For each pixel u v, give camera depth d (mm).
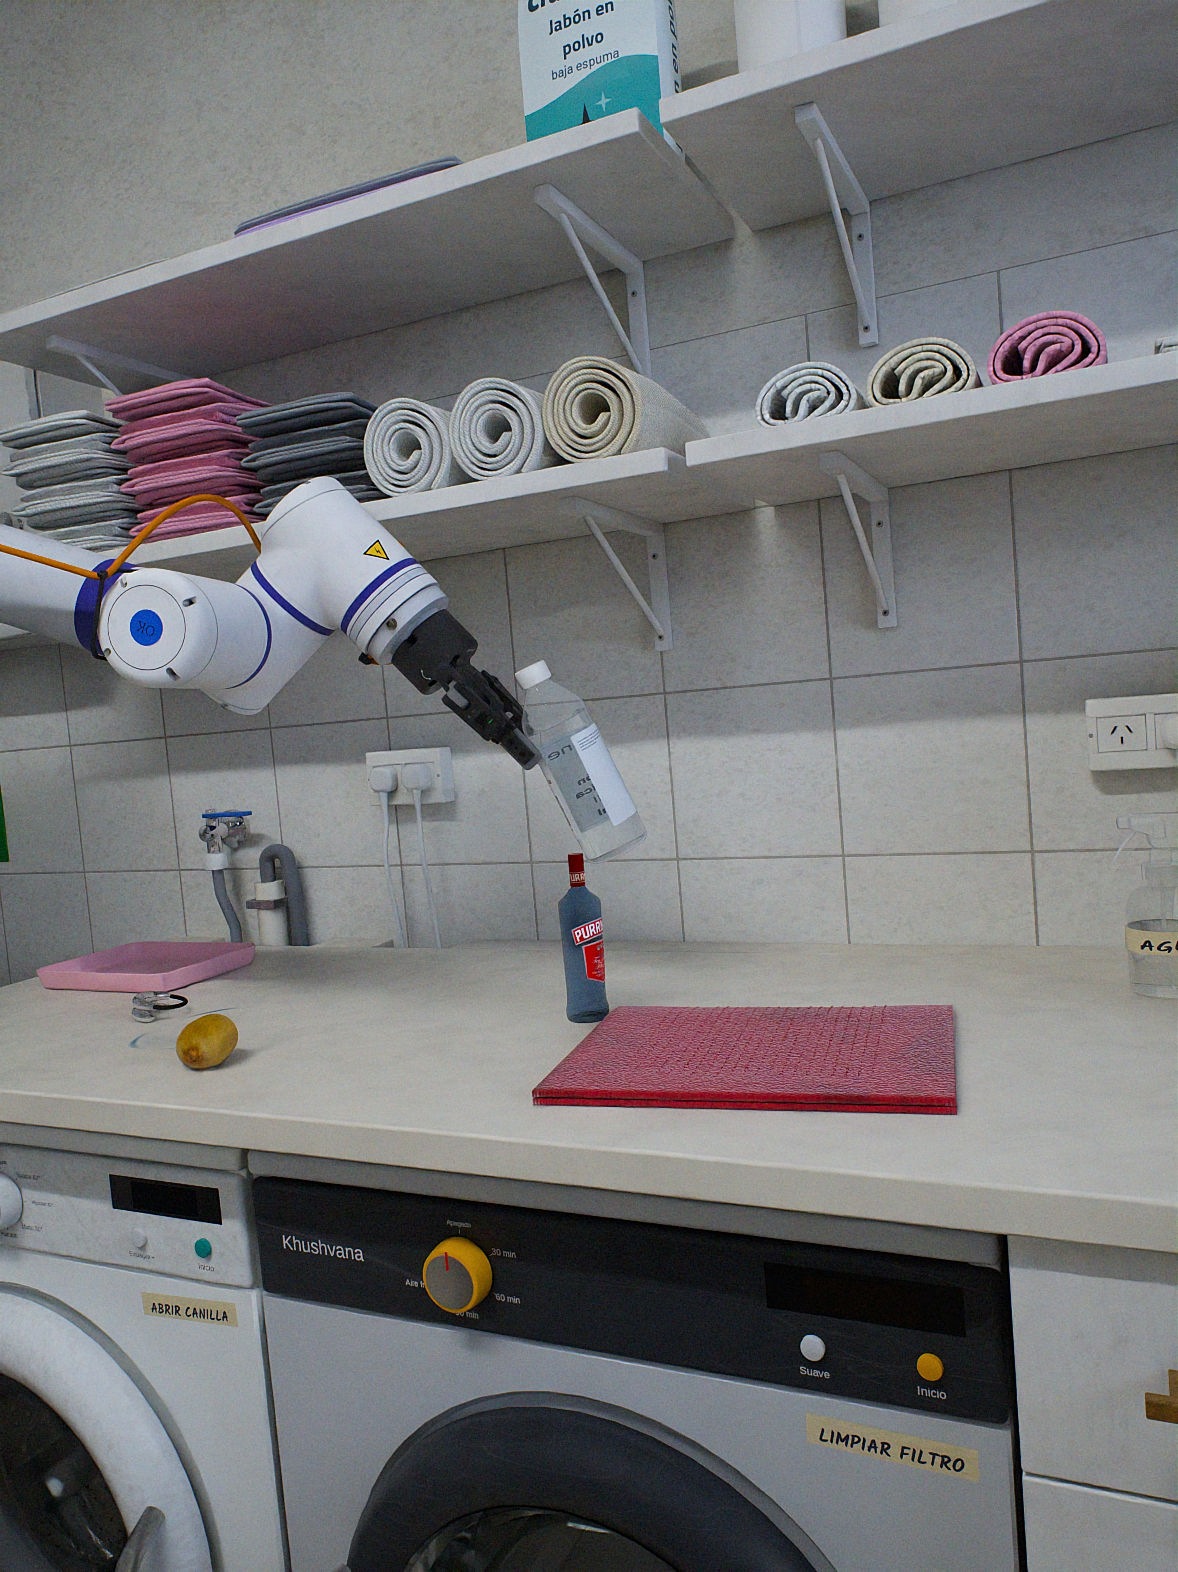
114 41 1617
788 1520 784
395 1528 859
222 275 1258
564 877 1439
